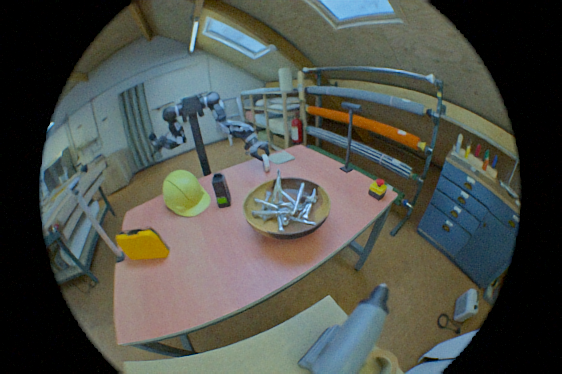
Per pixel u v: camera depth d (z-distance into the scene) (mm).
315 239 575
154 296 380
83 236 964
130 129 2590
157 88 2565
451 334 405
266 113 2845
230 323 879
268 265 504
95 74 1291
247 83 3636
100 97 1707
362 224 606
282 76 2120
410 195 1808
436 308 659
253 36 1690
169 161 3410
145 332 261
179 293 408
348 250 1321
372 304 169
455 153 868
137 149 2902
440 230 1012
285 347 278
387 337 650
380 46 921
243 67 3237
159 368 169
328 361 115
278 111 2498
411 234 1324
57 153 1256
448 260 947
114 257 1214
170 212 743
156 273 457
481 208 585
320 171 954
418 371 281
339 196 758
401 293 892
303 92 2095
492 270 419
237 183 912
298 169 988
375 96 1137
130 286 385
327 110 1746
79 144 1759
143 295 371
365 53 1157
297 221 533
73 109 1246
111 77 1658
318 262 499
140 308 327
